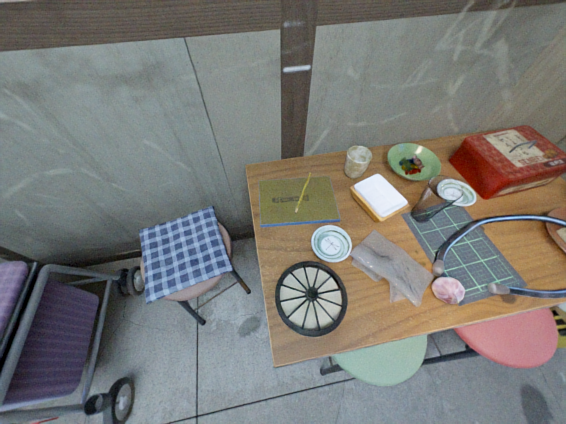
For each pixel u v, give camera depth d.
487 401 0.859
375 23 0.509
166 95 0.551
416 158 0.705
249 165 0.740
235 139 0.690
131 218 0.904
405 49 0.567
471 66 0.639
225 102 0.591
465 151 0.679
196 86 0.546
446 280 0.499
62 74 0.479
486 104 0.763
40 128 0.560
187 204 0.898
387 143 0.826
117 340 0.970
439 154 0.762
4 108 0.511
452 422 0.828
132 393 0.858
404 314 0.502
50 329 0.654
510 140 0.665
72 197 0.759
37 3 0.391
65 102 0.523
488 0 0.513
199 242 0.740
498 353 0.604
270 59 0.528
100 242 0.999
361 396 0.868
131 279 0.982
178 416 0.840
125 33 0.443
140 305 1.044
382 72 0.604
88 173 0.693
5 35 0.416
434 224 0.618
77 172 0.683
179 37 0.464
